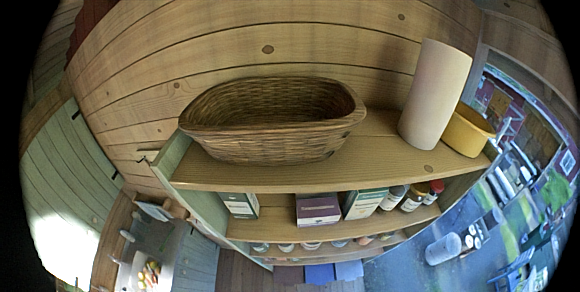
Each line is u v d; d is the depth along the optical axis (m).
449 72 0.174
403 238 0.660
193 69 0.319
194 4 0.209
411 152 0.283
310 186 0.231
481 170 0.288
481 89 3.700
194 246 1.023
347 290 1.244
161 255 0.721
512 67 0.212
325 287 1.290
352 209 0.426
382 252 0.859
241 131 0.181
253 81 0.324
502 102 3.326
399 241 0.652
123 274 0.461
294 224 0.474
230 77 0.349
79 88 0.198
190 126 0.188
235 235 0.435
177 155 0.255
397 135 0.325
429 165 0.255
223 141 0.199
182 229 0.916
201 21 0.242
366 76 0.359
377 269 1.385
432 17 0.224
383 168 0.253
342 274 1.097
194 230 1.081
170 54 0.278
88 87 0.225
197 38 0.268
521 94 1.513
